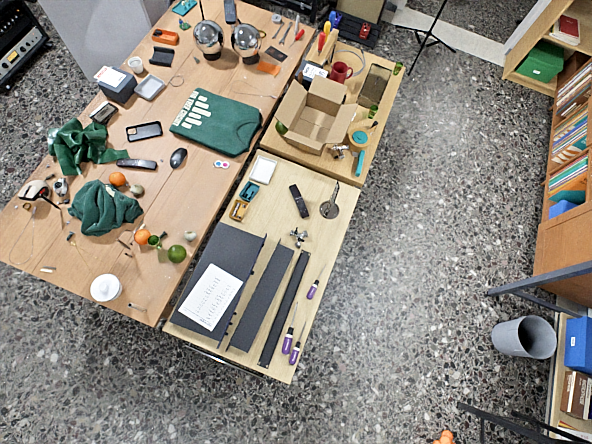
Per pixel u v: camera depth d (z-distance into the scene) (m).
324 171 1.573
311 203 1.505
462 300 2.195
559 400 1.834
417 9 3.174
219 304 1.266
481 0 3.336
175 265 1.302
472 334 2.122
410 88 2.804
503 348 2.034
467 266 2.285
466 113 2.775
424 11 3.175
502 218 2.452
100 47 2.213
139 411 1.776
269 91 1.652
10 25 2.217
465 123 2.735
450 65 2.954
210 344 1.252
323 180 1.553
